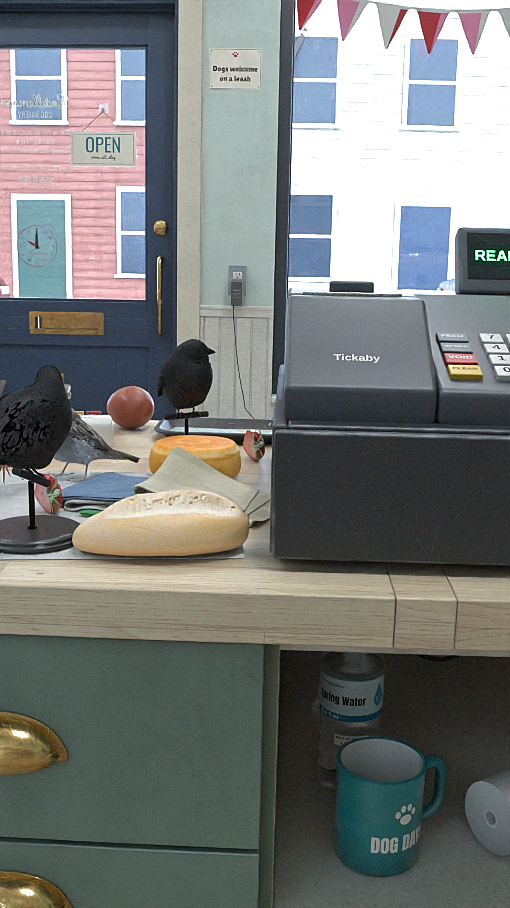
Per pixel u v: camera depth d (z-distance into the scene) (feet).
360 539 2.256
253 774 2.277
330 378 2.334
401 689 3.800
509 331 2.664
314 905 2.495
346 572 2.290
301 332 2.461
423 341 2.432
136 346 12.212
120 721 2.262
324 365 2.368
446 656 3.987
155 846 2.349
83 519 2.694
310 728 3.466
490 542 2.244
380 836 2.575
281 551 2.270
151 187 11.775
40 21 11.402
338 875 2.623
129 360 12.301
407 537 2.250
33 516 2.480
